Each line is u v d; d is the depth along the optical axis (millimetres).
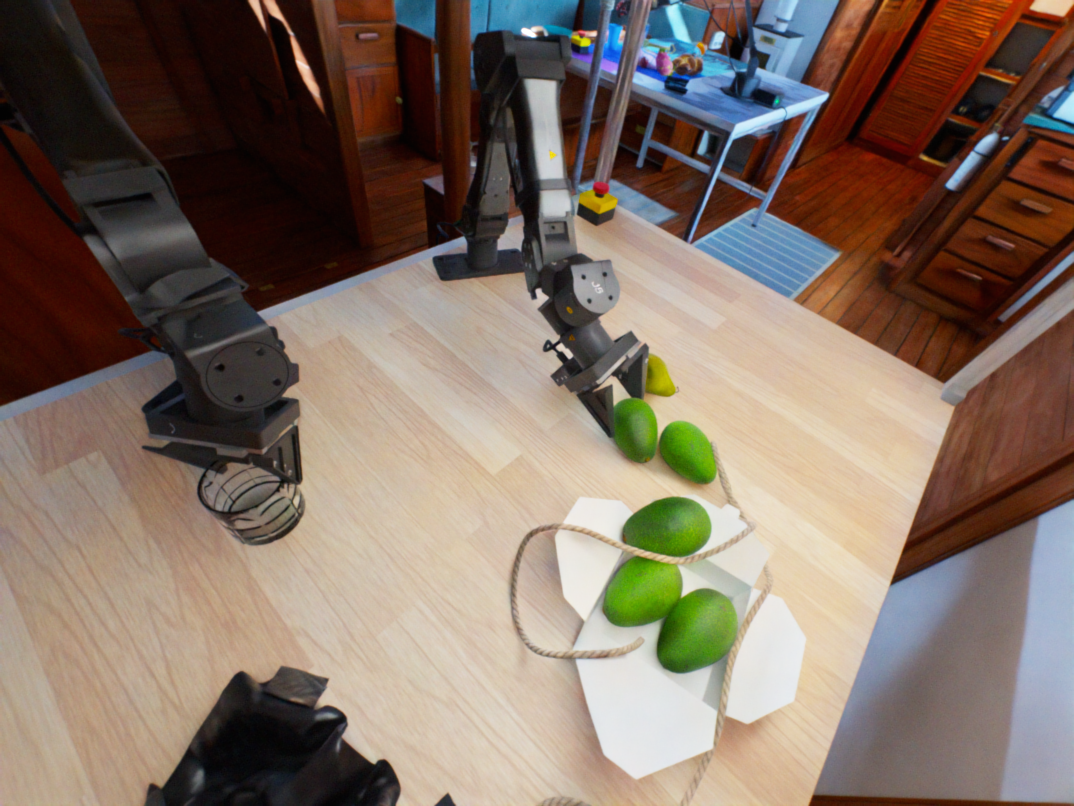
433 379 708
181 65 2440
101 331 1010
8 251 831
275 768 362
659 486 641
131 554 485
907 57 4115
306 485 565
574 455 654
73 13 364
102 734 391
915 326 2582
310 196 2399
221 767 384
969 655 692
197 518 520
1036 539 745
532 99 532
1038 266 2319
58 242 873
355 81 2663
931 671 739
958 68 3944
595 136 3198
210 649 441
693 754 392
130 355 1082
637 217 1165
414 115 2957
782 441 732
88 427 572
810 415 781
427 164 2997
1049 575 668
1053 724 511
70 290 929
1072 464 783
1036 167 2145
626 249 1052
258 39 1853
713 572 545
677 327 887
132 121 2400
